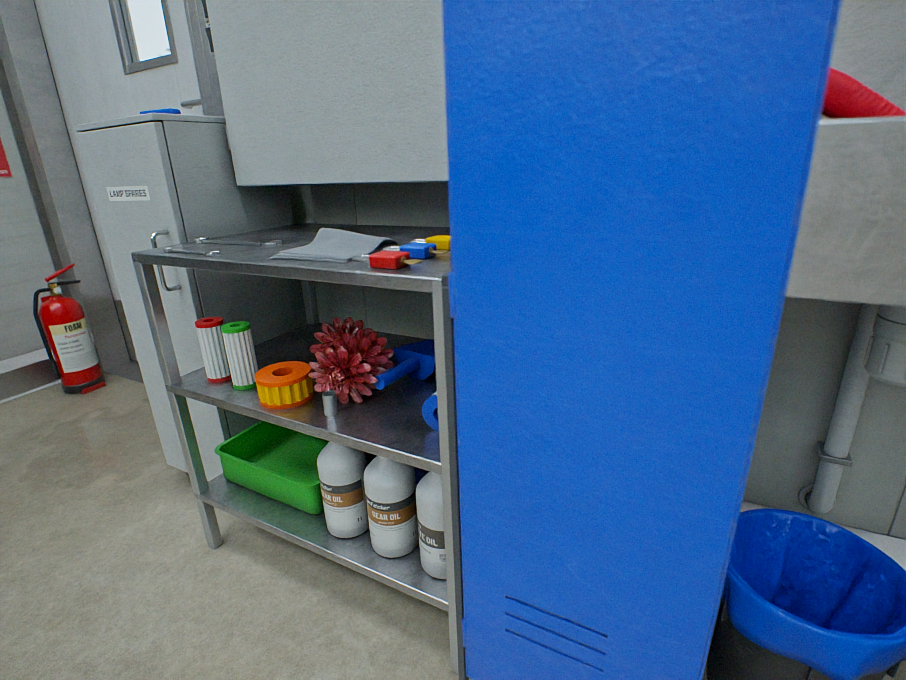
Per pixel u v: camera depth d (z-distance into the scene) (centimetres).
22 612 96.7
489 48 41.6
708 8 33.6
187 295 104.7
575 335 46.3
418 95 80.8
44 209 199.1
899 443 82.9
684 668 52.5
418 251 70.2
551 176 42.6
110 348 218.9
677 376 42.9
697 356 41.6
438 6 74.5
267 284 121.9
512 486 55.8
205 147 102.3
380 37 80.7
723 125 35.4
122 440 160.1
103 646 89.3
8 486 137.6
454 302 51.5
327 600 97.8
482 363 52.4
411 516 85.9
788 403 89.4
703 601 48.8
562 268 44.8
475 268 49.1
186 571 106.1
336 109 89.3
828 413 86.7
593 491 50.9
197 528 119.0
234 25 94.4
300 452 120.4
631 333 43.7
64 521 122.8
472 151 45.3
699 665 51.4
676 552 48.5
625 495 49.2
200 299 106.3
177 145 96.9
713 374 41.4
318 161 95.1
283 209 123.2
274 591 100.3
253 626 92.6
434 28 75.9
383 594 98.8
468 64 42.9
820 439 88.7
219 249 87.9
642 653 54.6
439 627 91.2
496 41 41.2
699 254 39.0
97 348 214.1
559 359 47.9
